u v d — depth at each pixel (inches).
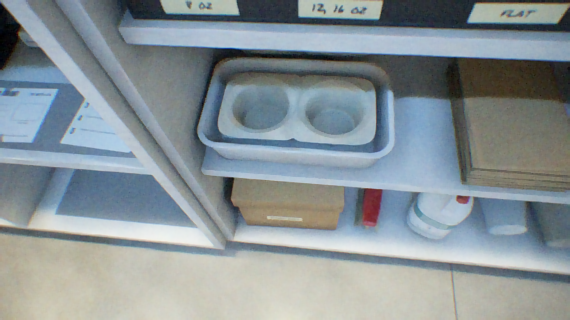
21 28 23.17
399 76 22.58
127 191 32.26
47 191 32.77
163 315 31.30
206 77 20.22
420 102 21.50
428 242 28.37
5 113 21.55
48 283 33.29
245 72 20.86
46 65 23.36
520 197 18.57
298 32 10.80
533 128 18.10
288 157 18.83
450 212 22.63
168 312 31.40
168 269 33.23
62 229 30.85
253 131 18.84
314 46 11.15
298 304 31.05
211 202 22.83
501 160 17.34
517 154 17.45
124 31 11.54
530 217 28.83
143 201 31.68
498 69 20.09
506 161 17.30
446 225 25.27
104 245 34.75
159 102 14.81
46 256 34.58
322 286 31.65
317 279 31.97
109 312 31.70
